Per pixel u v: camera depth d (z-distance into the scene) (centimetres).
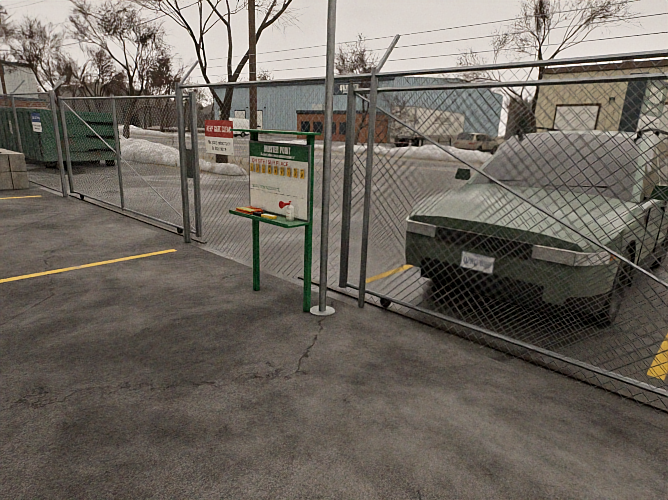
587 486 221.4
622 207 403.1
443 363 329.6
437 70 333.7
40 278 473.2
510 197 437.3
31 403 268.4
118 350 331.4
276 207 410.7
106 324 372.6
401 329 382.9
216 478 215.9
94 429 247.4
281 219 394.0
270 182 410.5
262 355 330.8
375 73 371.6
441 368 322.5
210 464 224.4
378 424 258.8
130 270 508.0
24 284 455.0
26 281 463.4
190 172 627.3
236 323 382.4
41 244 598.1
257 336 360.2
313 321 391.9
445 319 384.1
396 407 275.2
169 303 419.6
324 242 393.4
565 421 269.7
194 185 623.8
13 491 206.7
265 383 295.2
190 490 208.6
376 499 207.2
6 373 298.6
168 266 526.9
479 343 364.7
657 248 546.3
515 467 230.9
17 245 589.4
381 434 250.5
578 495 215.6
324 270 400.4
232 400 276.0
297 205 390.6
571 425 266.4
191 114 598.6
